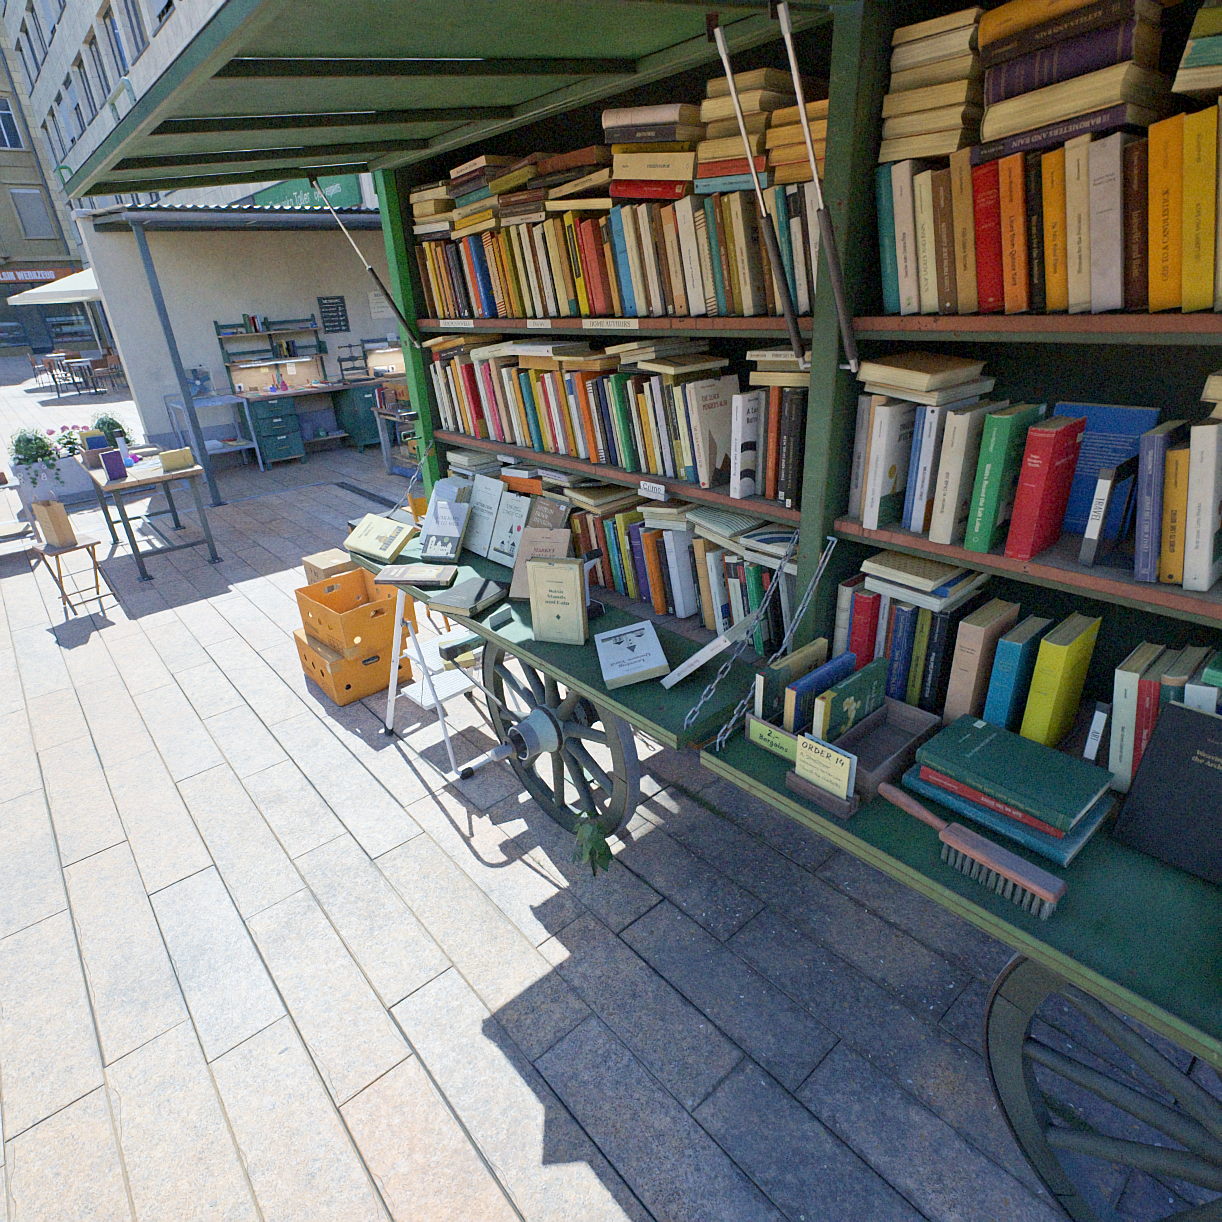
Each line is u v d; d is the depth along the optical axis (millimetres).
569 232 1639
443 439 2370
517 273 1836
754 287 1324
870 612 1319
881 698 1278
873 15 1002
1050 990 1328
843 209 1093
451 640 3064
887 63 1051
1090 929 887
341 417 9445
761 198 1063
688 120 1352
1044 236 962
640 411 1652
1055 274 961
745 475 1454
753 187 1255
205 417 8657
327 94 1143
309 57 925
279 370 8973
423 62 1017
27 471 7355
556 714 2464
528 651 1613
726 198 1305
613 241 1549
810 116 1151
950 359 1208
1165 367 1121
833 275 1068
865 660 1365
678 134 1346
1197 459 910
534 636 1690
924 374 1104
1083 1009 1295
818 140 1142
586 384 1763
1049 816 960
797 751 1129
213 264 8265
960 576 1263
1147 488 948
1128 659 1091
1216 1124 1181
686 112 1342
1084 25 861
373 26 840
